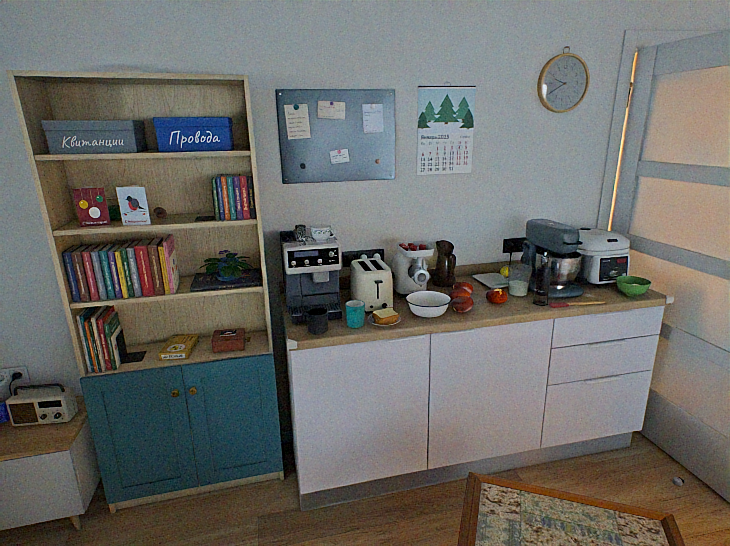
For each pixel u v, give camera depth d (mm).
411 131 2291
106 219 1869
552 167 2533
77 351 1927
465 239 2536
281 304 2228
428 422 2126
